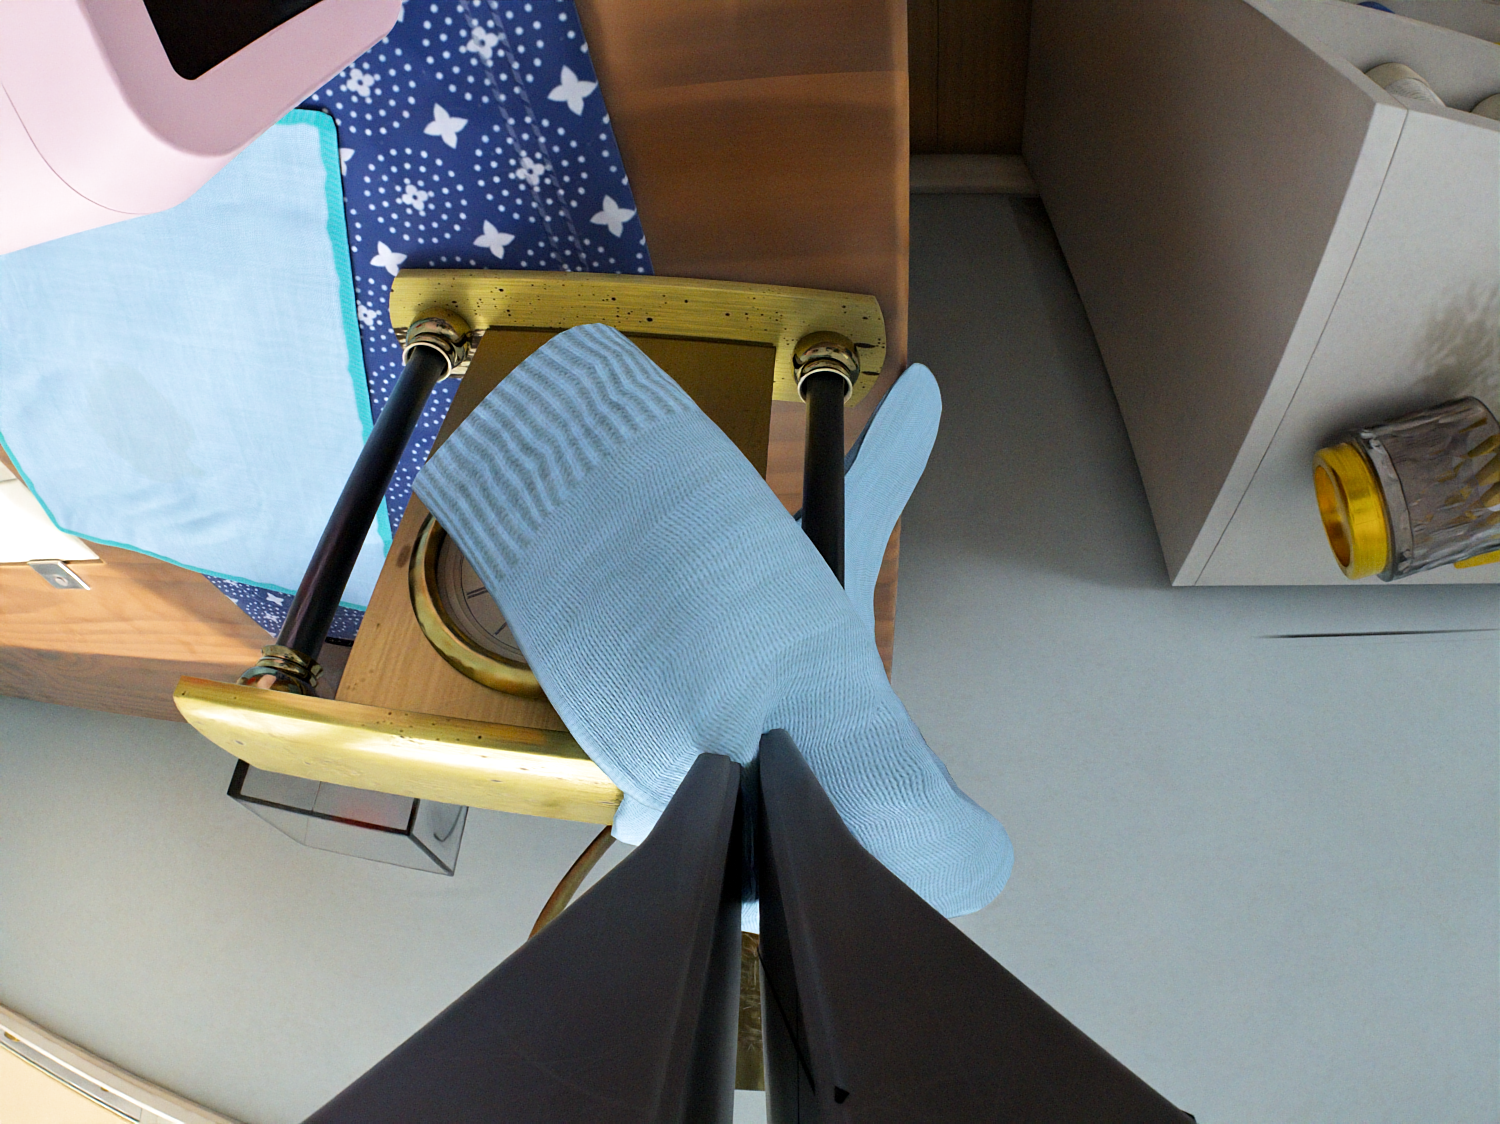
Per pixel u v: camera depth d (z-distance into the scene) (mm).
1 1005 377
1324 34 319
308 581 121
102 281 155
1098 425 572
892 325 163
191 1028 382
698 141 131
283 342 173
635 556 88
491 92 122
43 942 418
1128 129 468
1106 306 569
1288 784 393
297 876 439
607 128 128
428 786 113
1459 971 306
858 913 50
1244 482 379
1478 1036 281
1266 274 313
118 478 222
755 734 80
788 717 86
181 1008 390
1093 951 363
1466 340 275
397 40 113
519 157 133
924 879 99
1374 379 307
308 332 171
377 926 417
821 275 154
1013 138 800
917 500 550
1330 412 329
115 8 51
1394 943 327
